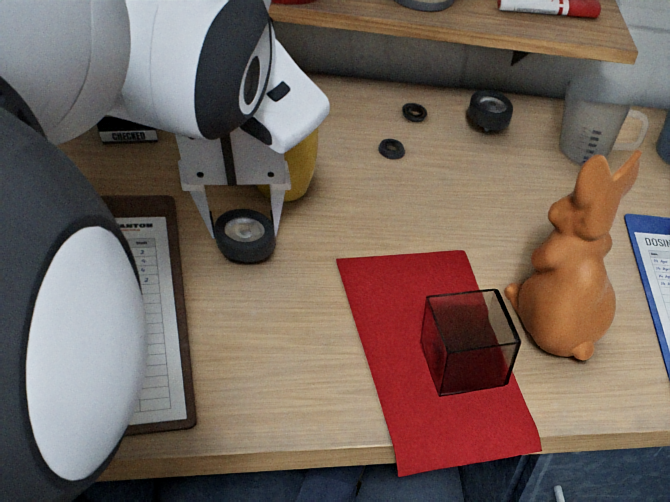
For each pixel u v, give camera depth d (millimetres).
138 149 847
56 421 169
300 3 790
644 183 1053
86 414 177
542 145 1040
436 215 913
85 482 196
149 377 697
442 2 843
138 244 773
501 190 968
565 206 708
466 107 1041
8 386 154
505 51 1035
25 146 170
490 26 862
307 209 864
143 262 763
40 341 160
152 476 688
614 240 973
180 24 442
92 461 191
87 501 751
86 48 261
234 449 685
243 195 851
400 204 908
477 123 989
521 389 806
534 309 789
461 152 988
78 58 257
